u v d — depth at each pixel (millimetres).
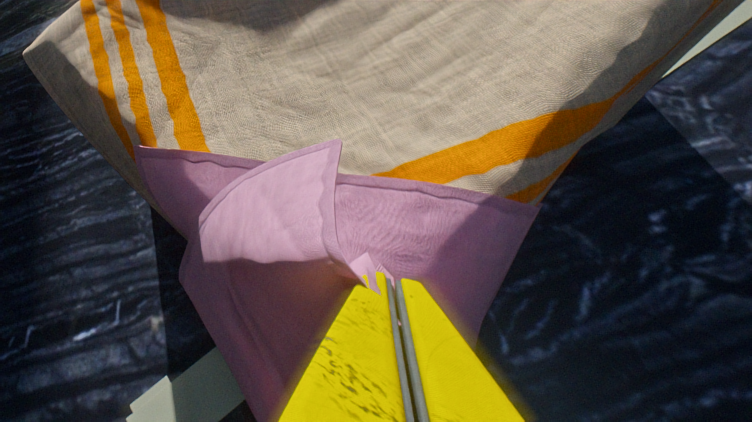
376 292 118
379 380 95
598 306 304
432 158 204
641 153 339
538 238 329
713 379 278
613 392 284
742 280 294
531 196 190
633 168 335
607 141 347
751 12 367
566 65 204
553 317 306
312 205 146
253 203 175
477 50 231
